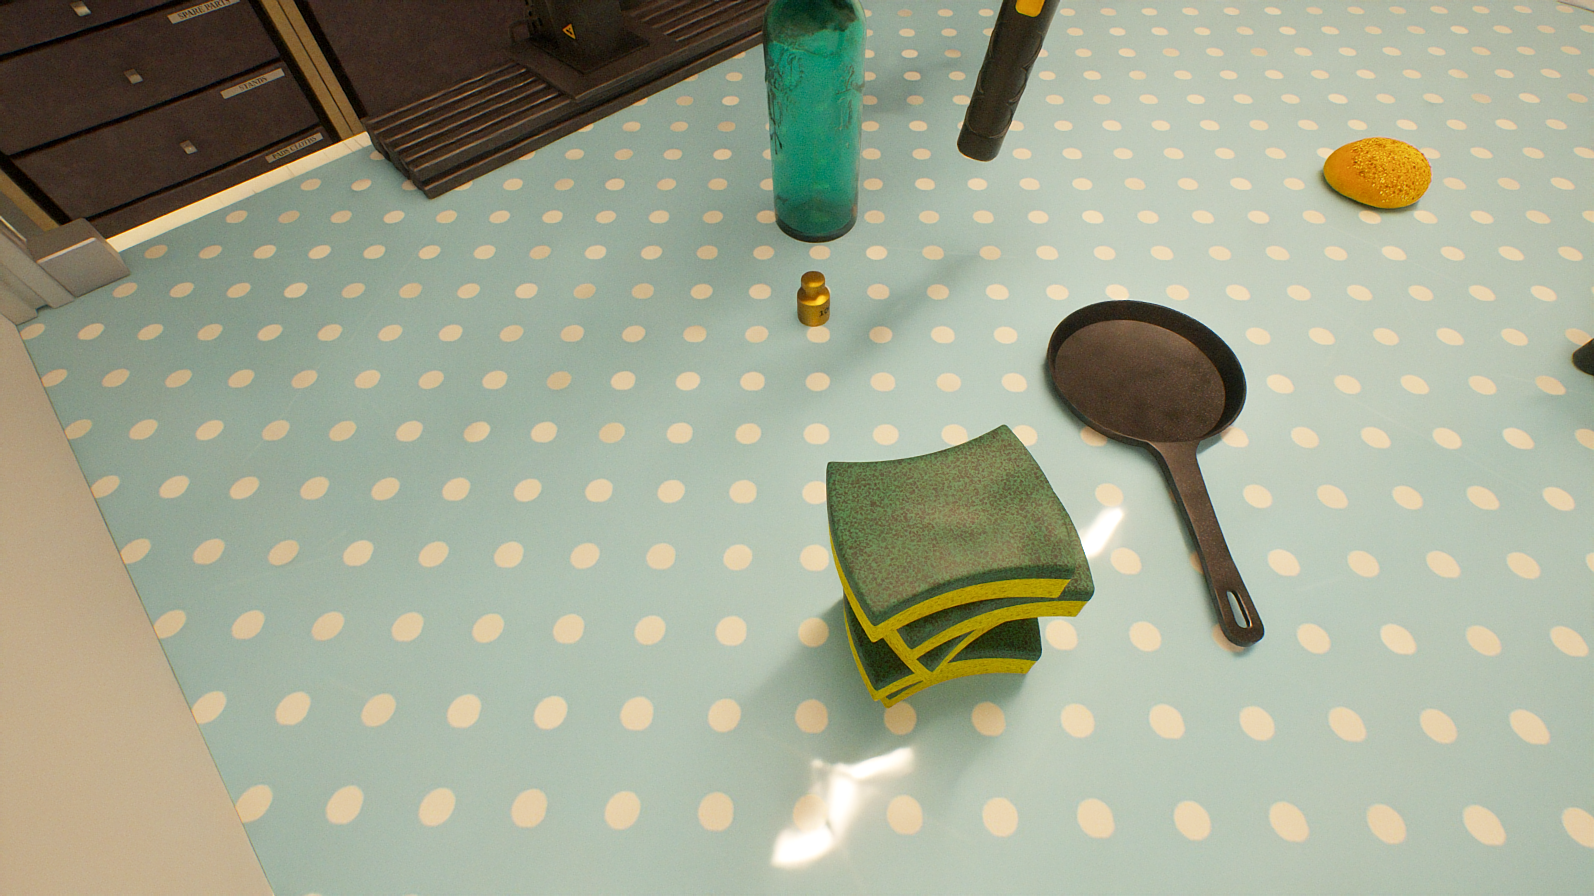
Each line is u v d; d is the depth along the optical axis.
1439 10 0.799
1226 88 0.713
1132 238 0.586
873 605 0.265
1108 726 0.368
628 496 0.451
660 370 0.511
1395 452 0.462
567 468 0.464
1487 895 0.324
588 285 0.562
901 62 0.751
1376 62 0.738
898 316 0.538
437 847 0.341
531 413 0.490
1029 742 0.364
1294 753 0.360
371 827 0.346
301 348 0.528
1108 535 0.431
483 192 0.633
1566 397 0.486
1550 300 0.539
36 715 0.277
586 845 0.341
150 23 1.131
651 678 0.386
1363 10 0.802
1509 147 0.650
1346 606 0.403
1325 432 0.472
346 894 0.331
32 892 0.222
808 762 0.360
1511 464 0.456
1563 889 0.325
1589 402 0.483
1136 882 0.329
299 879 0.334
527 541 0.434
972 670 0.377
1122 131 0.673
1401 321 0.528
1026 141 0.666
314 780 0.359
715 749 0.364
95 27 1.104
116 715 0.321
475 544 0.433
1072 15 0.804
